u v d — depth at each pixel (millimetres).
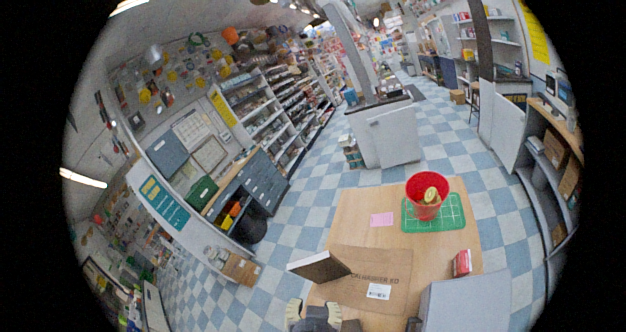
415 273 386
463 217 419
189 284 1672
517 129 582
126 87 636
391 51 5692
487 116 1092
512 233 551
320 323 103
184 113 1497
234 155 2198
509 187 793
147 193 831
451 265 334
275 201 2280
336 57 6686
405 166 1783
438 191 498
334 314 153
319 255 391
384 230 570
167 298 1456
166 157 1162
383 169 1933
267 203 2140
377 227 596
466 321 103
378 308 350
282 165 2946
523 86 500
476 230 355
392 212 612
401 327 268
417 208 461
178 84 1348
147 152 952
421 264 398
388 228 568
